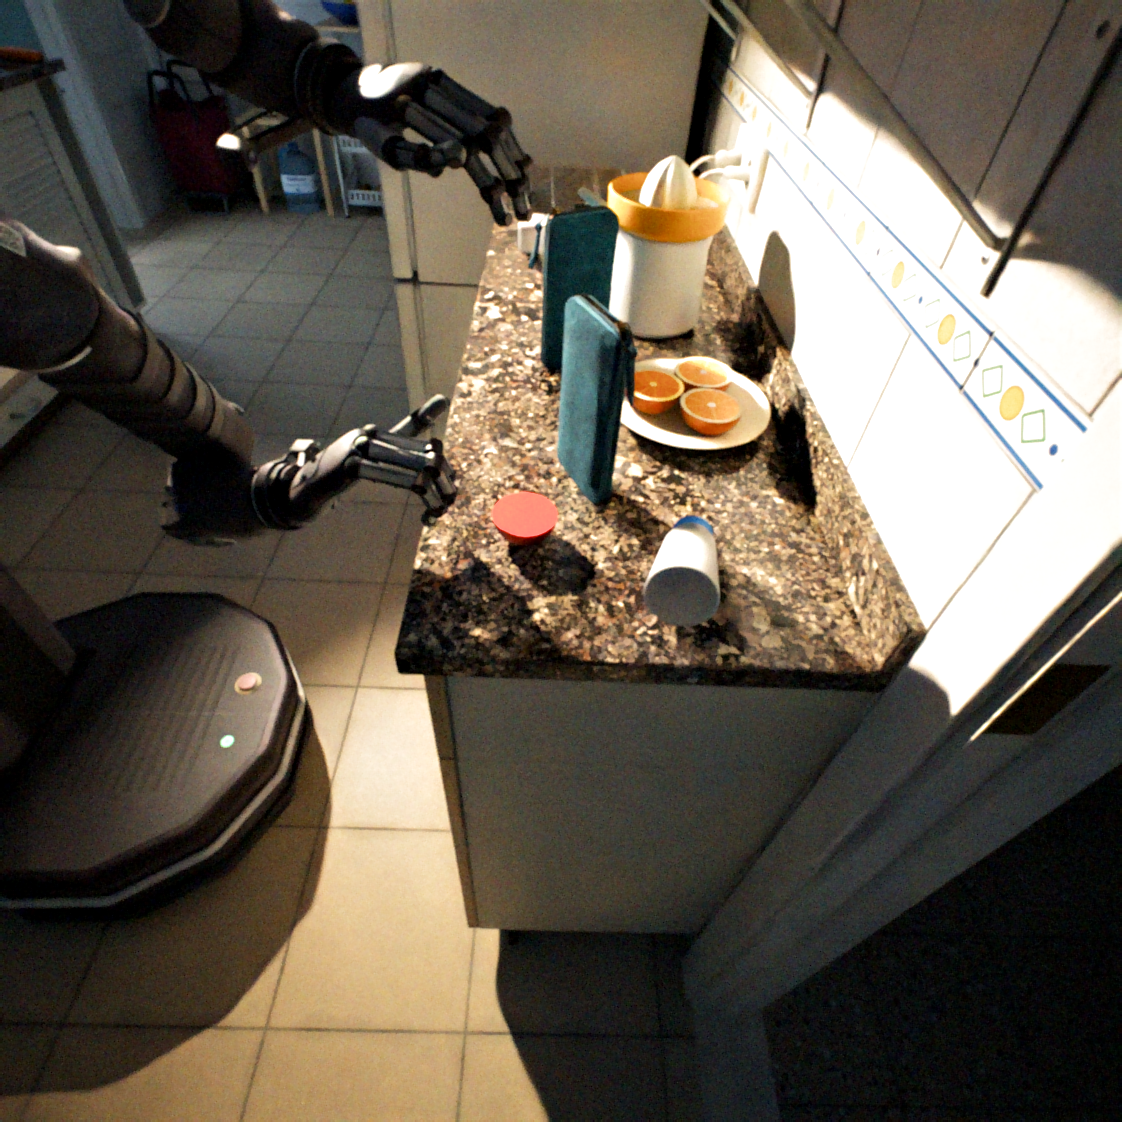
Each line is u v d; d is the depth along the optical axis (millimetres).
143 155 3400
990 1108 1037
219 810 1067
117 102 3182
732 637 547
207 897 1192
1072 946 1211
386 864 1249
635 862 857
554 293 770
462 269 1503
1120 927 1239
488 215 1418
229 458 612
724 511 663
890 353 556
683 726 601
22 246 356
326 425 2253
